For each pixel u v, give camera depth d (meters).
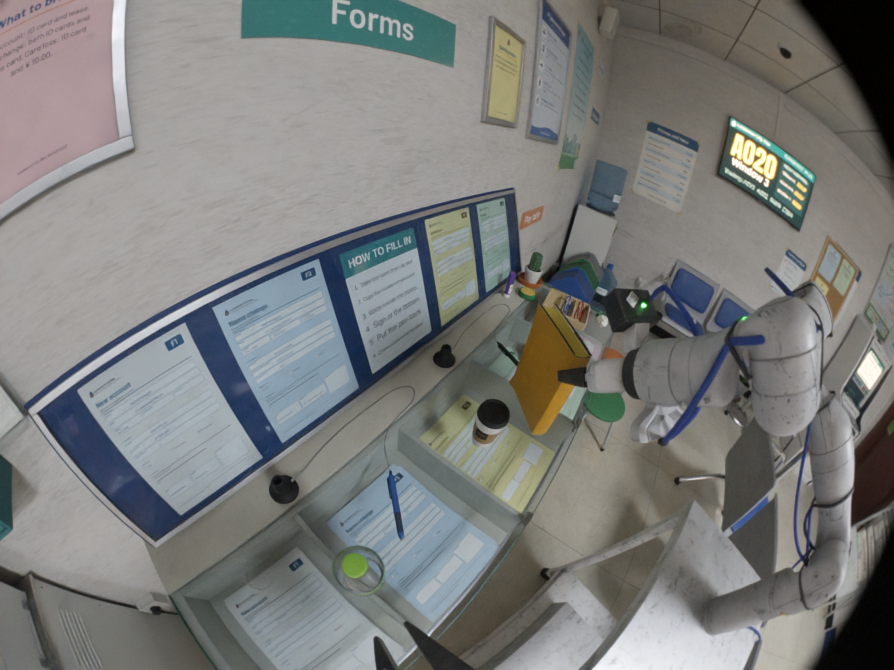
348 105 0.409
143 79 0.174
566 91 0.946
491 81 0.593
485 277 0.964
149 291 0.330
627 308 0.284
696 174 1.388
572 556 1.035
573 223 2.006
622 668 0.193
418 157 0.595
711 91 0.857
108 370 0.303
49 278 0.198
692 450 1.363
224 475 0.471
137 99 0.185
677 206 1.666
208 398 0.432
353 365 0.646
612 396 1.419
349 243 0.567
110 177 0.215
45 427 0.219
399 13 0.334
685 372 0.190
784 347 0.084
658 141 1.501
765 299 1.261
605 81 1.399
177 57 0.186
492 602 0.923
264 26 0.230
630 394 0.283
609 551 0.633
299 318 0.528
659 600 0.269
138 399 0.344
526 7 0.499
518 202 1.116
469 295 0.915
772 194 0.845
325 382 0.601
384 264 0.643
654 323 0.284
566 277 1.628
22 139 0.088
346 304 0.597
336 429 0.621
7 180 0.094
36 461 0.221
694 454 1.337
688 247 1.748
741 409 1.463
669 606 0.251
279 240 0.464
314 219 0.495
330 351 0.594
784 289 0.107
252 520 0.455
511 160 0.906
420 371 0.755
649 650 0.200
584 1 0.660
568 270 1.776
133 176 0.239
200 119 0.264
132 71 0.156
